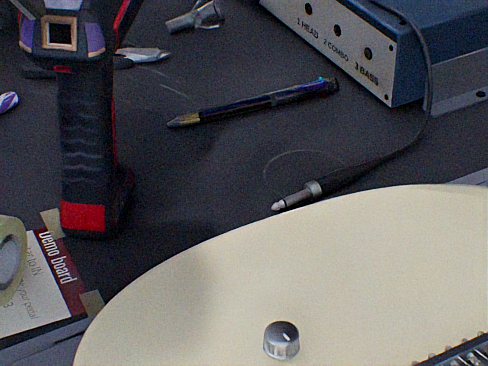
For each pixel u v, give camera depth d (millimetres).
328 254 581
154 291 557
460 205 617
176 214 688
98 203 645
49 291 626
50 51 574
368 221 605
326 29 824
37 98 806
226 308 546
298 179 719
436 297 552
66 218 654
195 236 669
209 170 728
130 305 548
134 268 644
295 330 513
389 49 751
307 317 540
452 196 624
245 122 778
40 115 786
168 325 536
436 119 780
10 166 733
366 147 750
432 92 739
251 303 549
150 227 676
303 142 756
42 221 682
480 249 584
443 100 797
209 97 807
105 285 631
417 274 567
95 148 628
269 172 726
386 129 769
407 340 526
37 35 572
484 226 601
